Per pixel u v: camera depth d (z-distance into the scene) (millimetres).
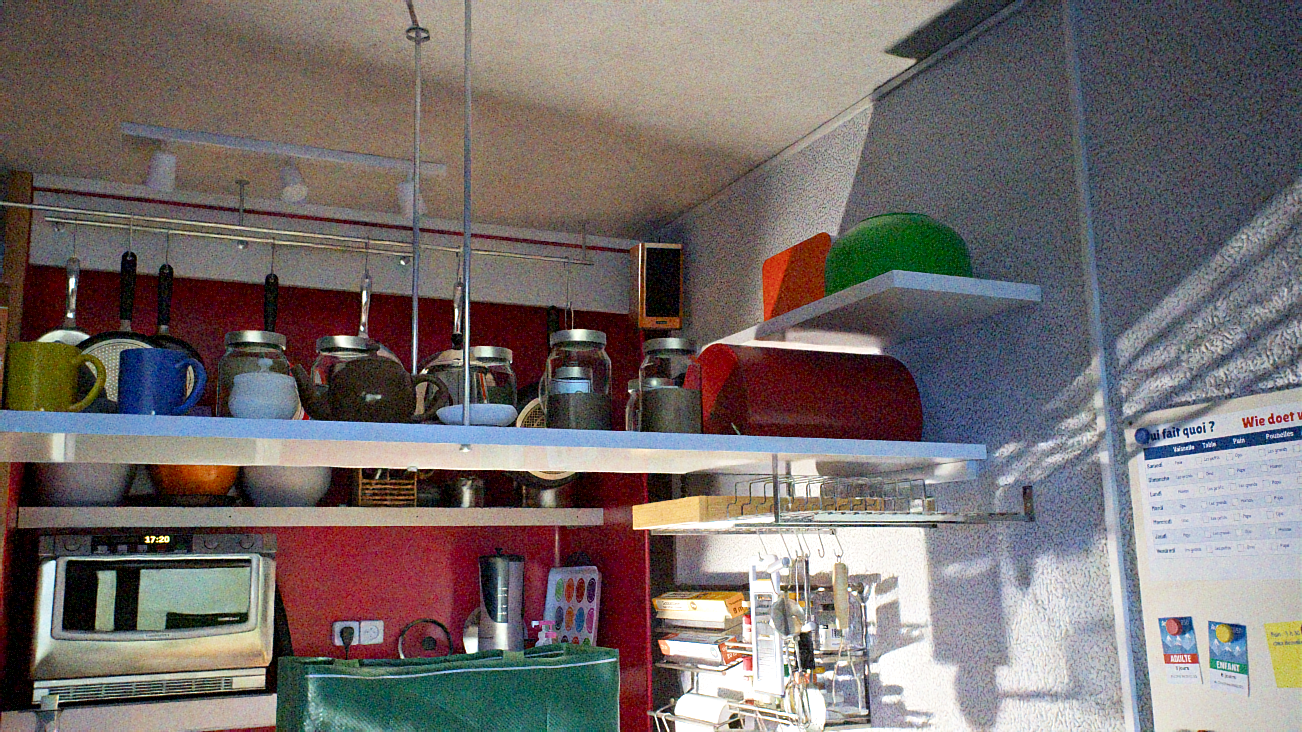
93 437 1410
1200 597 1533
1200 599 1533
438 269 3012
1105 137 1734
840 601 2018
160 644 2748
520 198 2857
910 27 2003
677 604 2722
